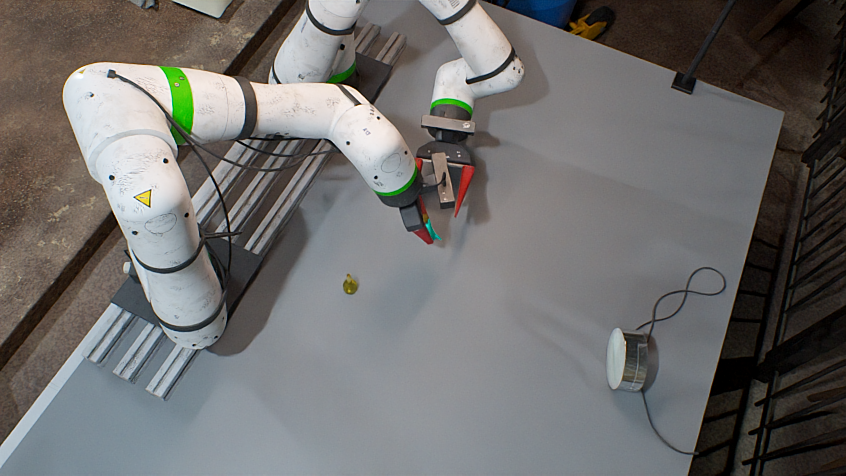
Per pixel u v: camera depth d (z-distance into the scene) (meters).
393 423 1.402
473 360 1.475
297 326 1.496
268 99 1.111
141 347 1.424
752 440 2.275
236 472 1.342
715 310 1.556
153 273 1.009
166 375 1.397
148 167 0.871
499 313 1.531
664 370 1.481
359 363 1.461
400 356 1.472
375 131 1.152
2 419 2.207
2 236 2.436
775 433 2.290
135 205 0.850
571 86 1.868
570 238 1.633
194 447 1.362
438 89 1.561
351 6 1.203
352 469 1.354
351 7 1.206
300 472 1.347
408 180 1.237
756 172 1.751
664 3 3.285
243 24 2.989
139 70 0.965
